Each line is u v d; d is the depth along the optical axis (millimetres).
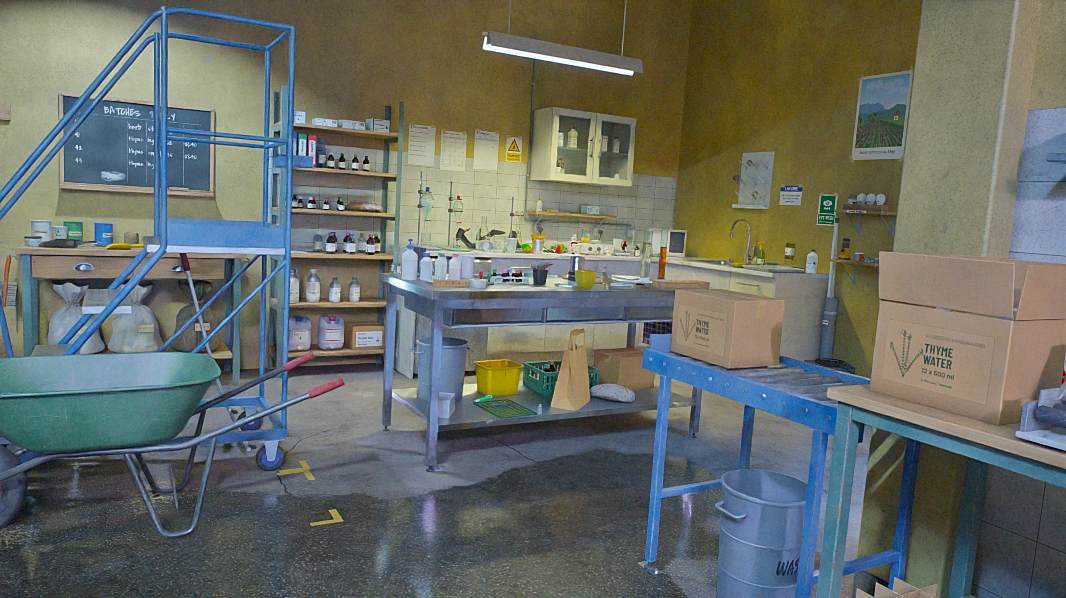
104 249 4312
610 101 6391
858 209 4997
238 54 4919
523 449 3844
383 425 3992
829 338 5311
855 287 5216
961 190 2141
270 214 5150
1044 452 1355
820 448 1979
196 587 2323
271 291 5217
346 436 3876
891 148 4969
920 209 2250
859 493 3508
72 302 4400
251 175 5057
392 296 3916
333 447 3694
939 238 2199
